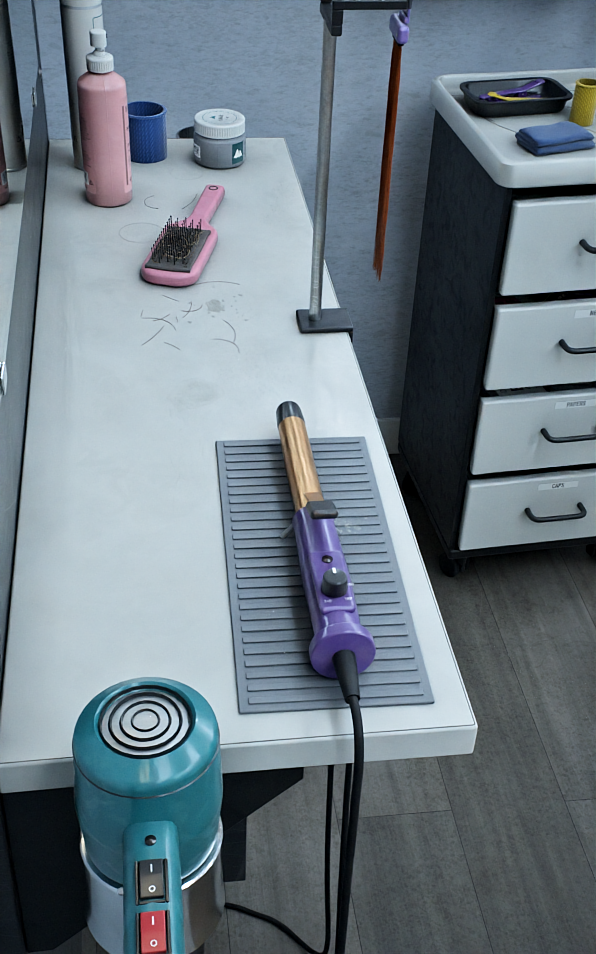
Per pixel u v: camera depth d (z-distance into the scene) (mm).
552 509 2113
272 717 818
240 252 1386
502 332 1855
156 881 644
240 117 1570
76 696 827
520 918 1670
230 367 1182
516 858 1747
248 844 1747
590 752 1911
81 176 1540
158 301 1285
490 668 2051
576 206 1744
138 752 676
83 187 1513
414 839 1765
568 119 1901
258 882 1698
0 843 826
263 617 890
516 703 1989
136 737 681
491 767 1878
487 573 2250
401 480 2476
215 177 1556
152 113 1598
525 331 1862
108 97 1387
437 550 2298
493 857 1747
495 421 1962
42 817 826
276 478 1033
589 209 1752
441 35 2027
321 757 816
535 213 1737
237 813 853
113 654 860
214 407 1124
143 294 1296
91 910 773
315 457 1057
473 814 1805
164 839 671
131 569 935
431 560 2274
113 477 1030
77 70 1476
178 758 673
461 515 2134
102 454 1056
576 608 2181
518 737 1930
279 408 1062
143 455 1058
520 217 1736
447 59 2053
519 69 2081
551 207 1737
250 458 1052
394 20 1081
